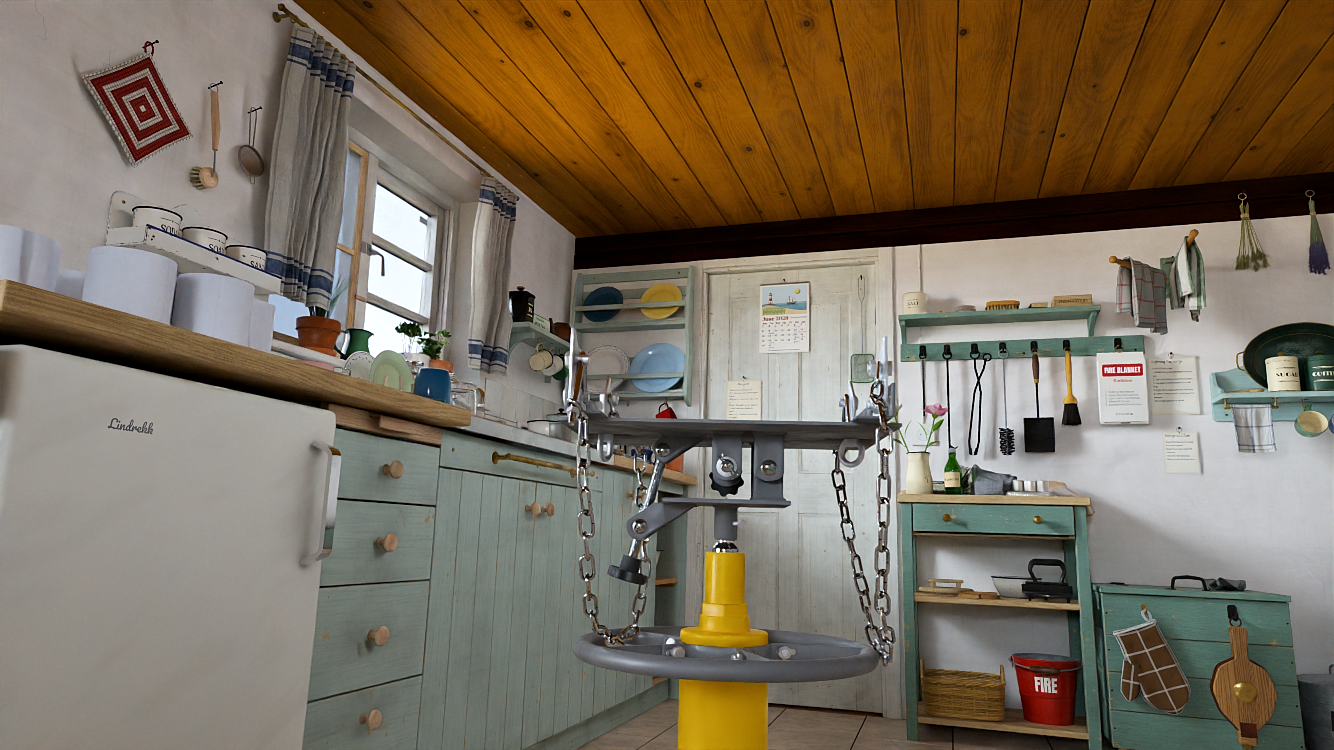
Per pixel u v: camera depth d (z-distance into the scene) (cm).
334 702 152.0
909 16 228.9
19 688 97.8
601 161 321.5
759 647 95.7
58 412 102.5
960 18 229.3
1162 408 315.6
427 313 318.7
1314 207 312.3
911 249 353.6
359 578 158.9
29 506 99.2
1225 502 305.4
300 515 139.3
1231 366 312.4
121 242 176.0
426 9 231.9
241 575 127.6
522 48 248.7
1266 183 320.9
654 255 389.3
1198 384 314.4
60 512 102.5
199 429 121.2
